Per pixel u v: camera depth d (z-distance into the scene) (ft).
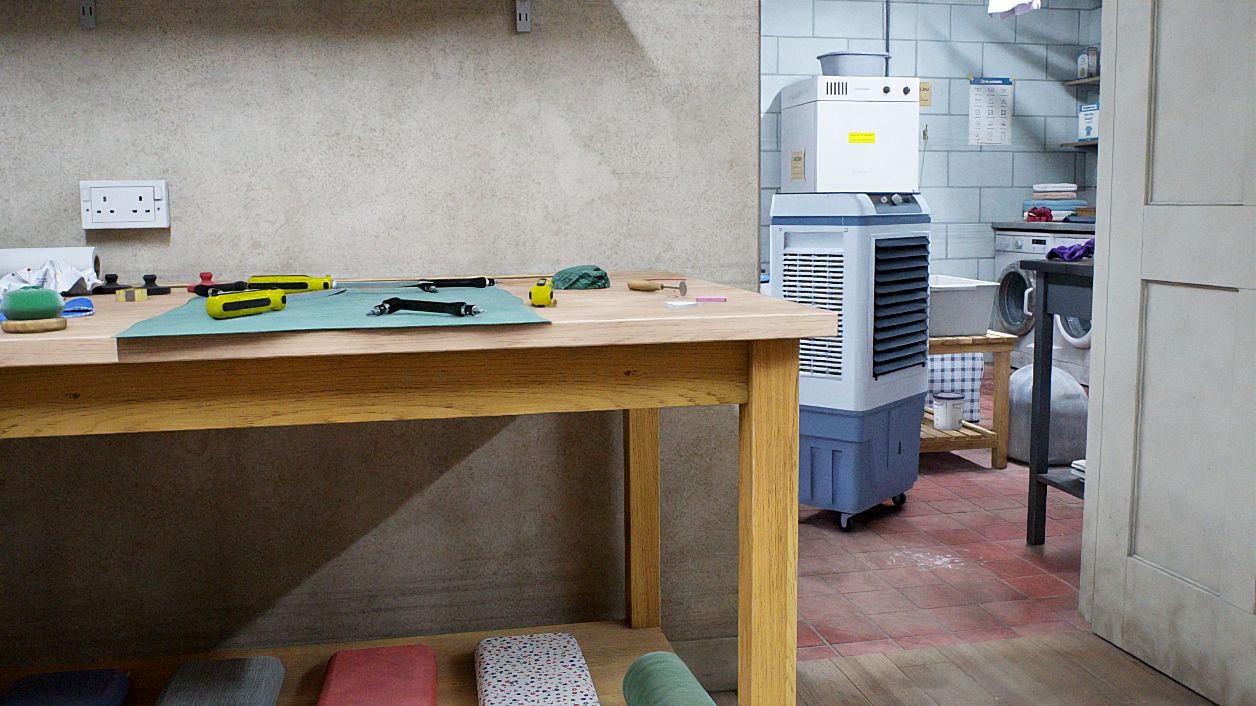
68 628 6.678
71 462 6.569
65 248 6.136
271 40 6.517
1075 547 10.625
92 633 6.711
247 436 6.763
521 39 6.814
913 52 21.832
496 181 6.888
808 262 11.011
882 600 9.290
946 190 22.325
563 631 7.002
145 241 6.507
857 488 11.010
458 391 4.156
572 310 4.423
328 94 6.620
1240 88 6.832
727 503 7.459
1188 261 7.294
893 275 11.084
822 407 11.081
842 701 7.398
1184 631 7.450
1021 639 8.396
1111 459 8.158
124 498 6.657
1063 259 10.187
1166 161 7.520
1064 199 22.143
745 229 7.254
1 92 6.247
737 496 7.468
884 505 12.231
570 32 6.870
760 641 4.462
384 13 6.630
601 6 6.889
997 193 22.568
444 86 6.754
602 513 7.288
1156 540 7.767
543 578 7.259
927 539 10.971
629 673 5.731
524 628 7.058
